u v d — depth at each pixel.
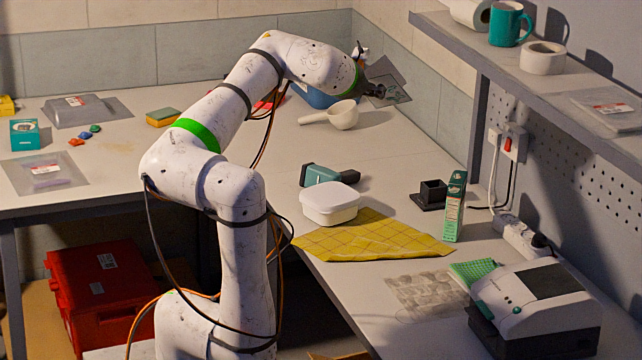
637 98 2.383
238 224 2.187
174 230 4.119
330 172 3.081
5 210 2.969
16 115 3.551
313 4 3.921
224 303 2.314
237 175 2.169
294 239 2.861
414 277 2.706
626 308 2.596
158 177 2.232
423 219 2.989
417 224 2.962
